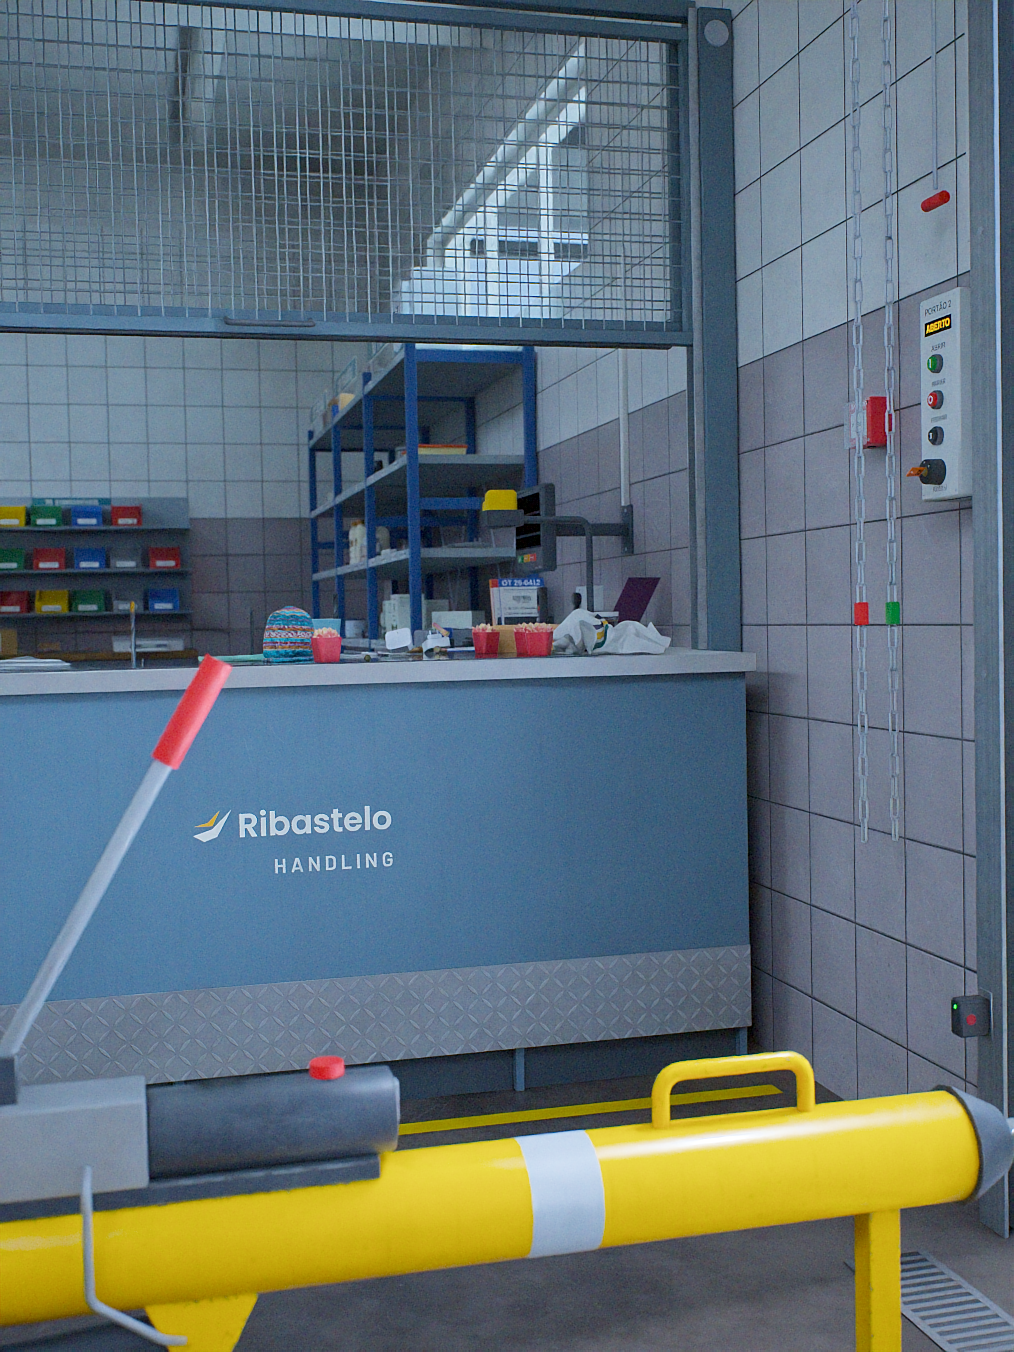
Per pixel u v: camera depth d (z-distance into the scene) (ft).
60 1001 9.468
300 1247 5.020
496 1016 10.194
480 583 19.729
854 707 9.706
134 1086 5.085
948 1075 8.718
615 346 11.180
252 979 9.782
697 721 10.510
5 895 9.377
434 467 17.044
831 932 10.123
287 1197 5.075
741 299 11.255
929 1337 6.714
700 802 10.535
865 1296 5.764
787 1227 7.955
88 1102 4.925
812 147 10.045
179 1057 9.666
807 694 10.369
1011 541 7.708
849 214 9.570
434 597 22.666
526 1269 7.512
